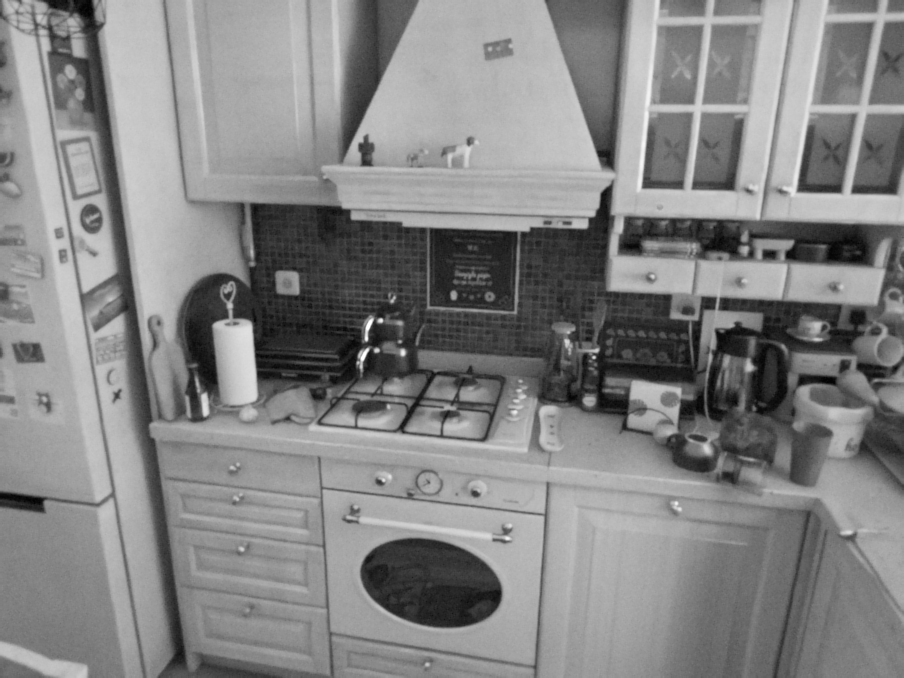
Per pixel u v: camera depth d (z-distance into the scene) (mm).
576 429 1744
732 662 1639
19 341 1579
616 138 1588
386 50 1926
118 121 1553
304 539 1788
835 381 1769
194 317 1902
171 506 1849
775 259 1756
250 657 1963
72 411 1611
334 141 1699
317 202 1759
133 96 1599
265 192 1779
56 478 1688
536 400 1912
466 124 1568
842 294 1688
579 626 1698
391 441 1665
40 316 1545
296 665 1935
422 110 1590
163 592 2002
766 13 1422
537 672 1769
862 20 1393
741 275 1724
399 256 2109
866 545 1256
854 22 1400
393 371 1949
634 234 1869
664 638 1653
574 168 1513
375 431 1697
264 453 1729
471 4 1584
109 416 1710
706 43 1463
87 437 1637
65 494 1699
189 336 1869
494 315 2104
